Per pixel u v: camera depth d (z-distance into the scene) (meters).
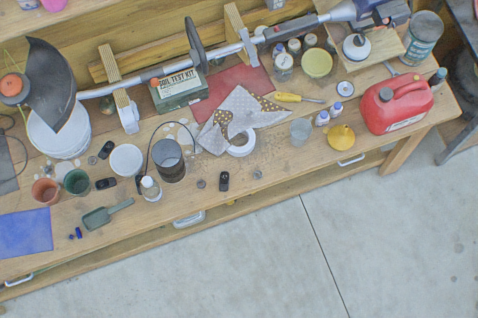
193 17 2.180
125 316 2.984
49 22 1.523
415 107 2.171
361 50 2.135
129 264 3.059
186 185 2.245
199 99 2.314
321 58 2.327
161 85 2.245
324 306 3.000
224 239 3.097
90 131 2.267
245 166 2.266
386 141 2.308
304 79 2.367
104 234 2.191
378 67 2.383
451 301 3.004
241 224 3.119
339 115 2.314
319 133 2.304
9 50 1.951
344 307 2.998
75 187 2.238
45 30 1.927
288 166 2.266
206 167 2.265
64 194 2.233
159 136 2.299
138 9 2.012
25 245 2.175
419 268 3.053
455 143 2.918
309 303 3.004
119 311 2.991
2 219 2.201
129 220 2.206
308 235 3.103
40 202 2.134
